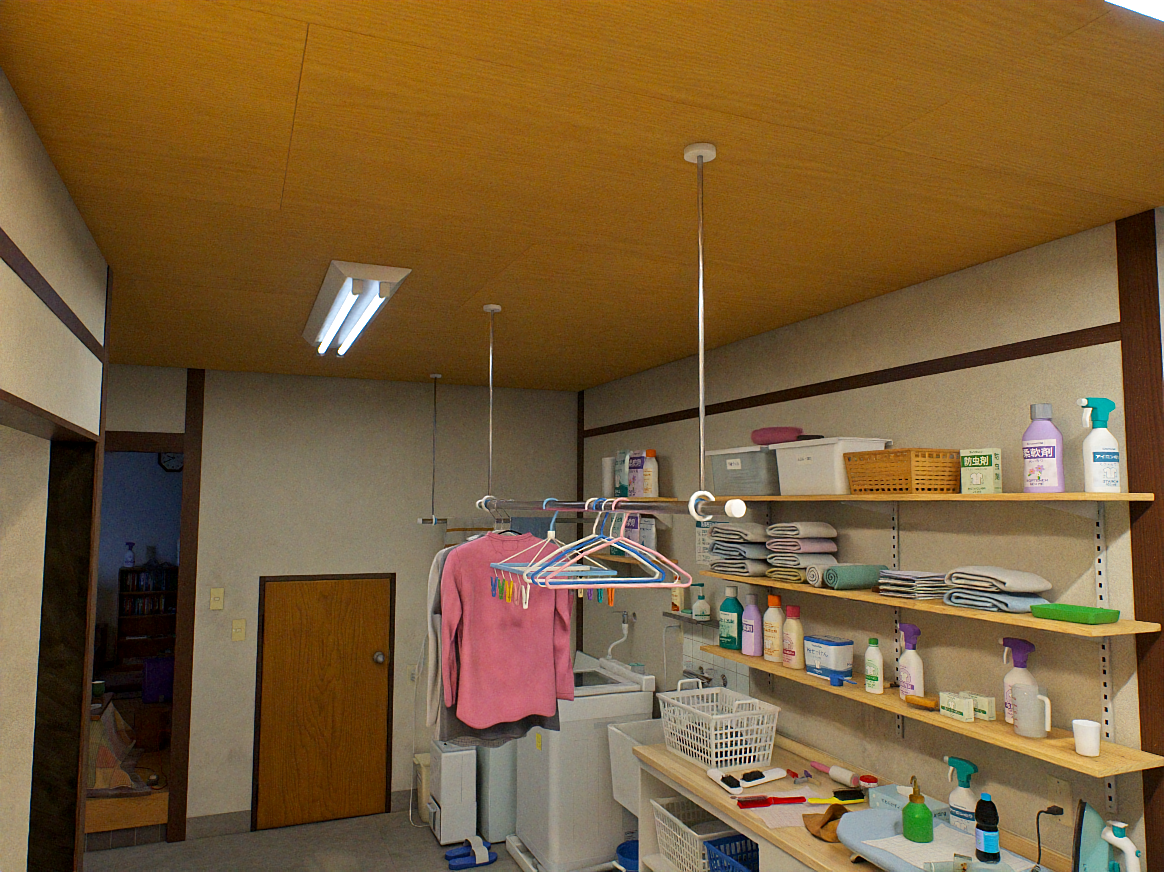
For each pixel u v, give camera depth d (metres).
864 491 2.685
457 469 5.225
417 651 5.046
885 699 2.579
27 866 2.418
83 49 1.375
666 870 3.218
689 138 1.698
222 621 4.643
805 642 2.973
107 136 1.703
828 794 2.841
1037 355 2.374
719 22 1.288
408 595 5.050
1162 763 1.988
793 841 2.444
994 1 1.231
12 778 2.419
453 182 1.939
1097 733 1.997
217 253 2.504
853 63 1.406
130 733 5.219
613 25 1.298
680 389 4.291
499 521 4.917
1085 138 1.688
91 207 2.116
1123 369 2.138
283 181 1.938
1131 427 2.114
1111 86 1.479
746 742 3.245
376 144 1.735
